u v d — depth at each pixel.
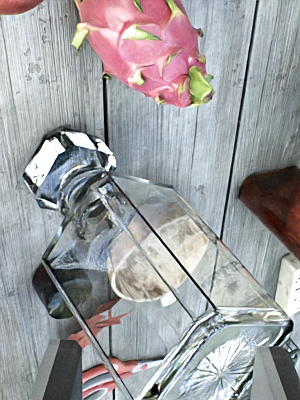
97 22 0.422
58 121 0.519
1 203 0.542
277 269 0.908
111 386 0.836
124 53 0.424
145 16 0.415
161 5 0.419
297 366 1.219
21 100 0.486
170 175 0.642
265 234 0.825
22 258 0.600
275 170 0.742
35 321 0.674
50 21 0.456
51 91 0.496
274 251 0.868
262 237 0.826
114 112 0.546
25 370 0.722
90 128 0.543
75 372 0.159
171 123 0.594
